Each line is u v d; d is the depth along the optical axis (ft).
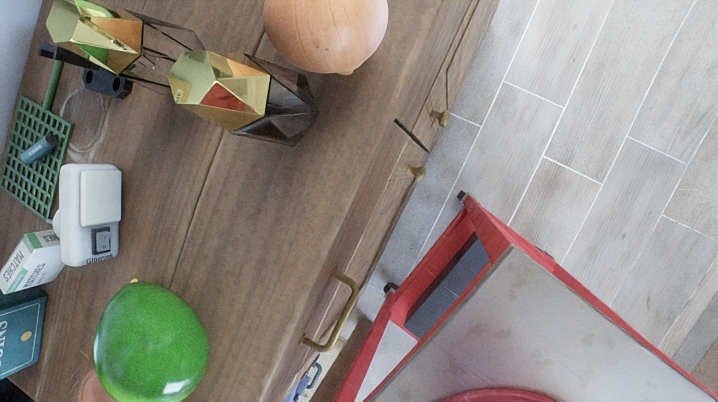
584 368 1.004
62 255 0.949
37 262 1.048
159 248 1.067
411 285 3.095
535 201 3.468
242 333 1.016
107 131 1.091
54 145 1.110
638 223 3.235
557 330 1.018
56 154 1.140
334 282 1.556
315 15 0.646
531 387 1.046
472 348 1.083
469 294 1.101
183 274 1.051
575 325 1.004
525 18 3.351
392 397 1.157
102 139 1.099
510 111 3.463
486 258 2.612
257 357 1.011
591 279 3.380
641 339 1.466
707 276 3.108
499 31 3.423
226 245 1.006
